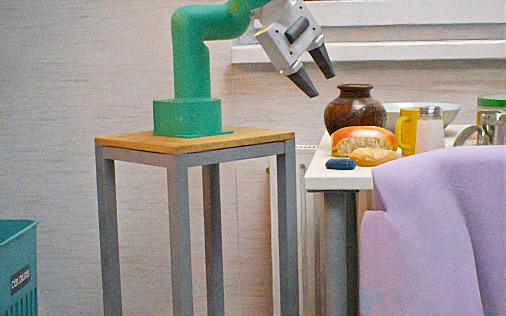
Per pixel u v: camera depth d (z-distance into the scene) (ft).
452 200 4.712
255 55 8.780
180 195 6.861
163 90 9.043
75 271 9.368
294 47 6.347
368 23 9.116
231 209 9.126
